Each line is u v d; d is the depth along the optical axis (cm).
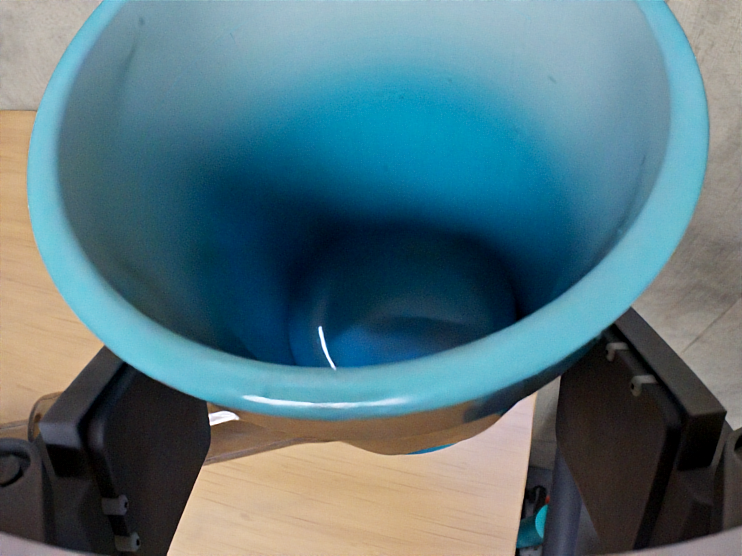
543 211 11.1
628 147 7.2
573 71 8.5
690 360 51.0
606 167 8.0
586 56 8.0
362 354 14.8
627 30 6.9
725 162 28.6
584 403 9.3
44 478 5.9
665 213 5.3
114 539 7.0
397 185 14.3
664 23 6.3
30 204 6.2
